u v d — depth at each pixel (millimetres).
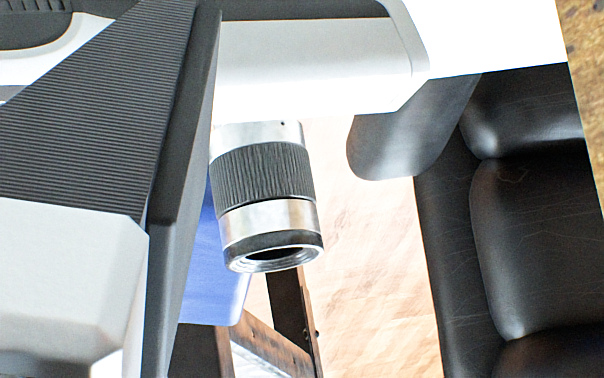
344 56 506
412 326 5356
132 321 91
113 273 89
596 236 1034
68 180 99
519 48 675
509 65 694
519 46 673
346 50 506
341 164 3345
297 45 501
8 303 86
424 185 1104
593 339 1027
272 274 2061
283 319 2043
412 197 3708
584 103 519
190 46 114
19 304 86
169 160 104
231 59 492
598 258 1034
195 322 903
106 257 90
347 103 527
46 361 86
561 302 1032
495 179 1044
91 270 89
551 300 1032
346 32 508
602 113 512
